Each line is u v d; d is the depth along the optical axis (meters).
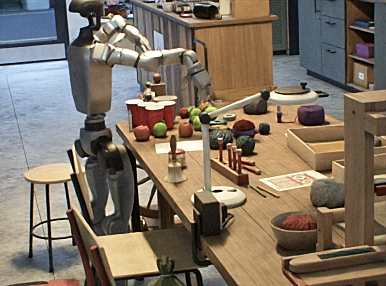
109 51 3.437
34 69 10.078
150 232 3.292
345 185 1.938
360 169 1.848
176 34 6.560
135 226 3.909
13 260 4.305
